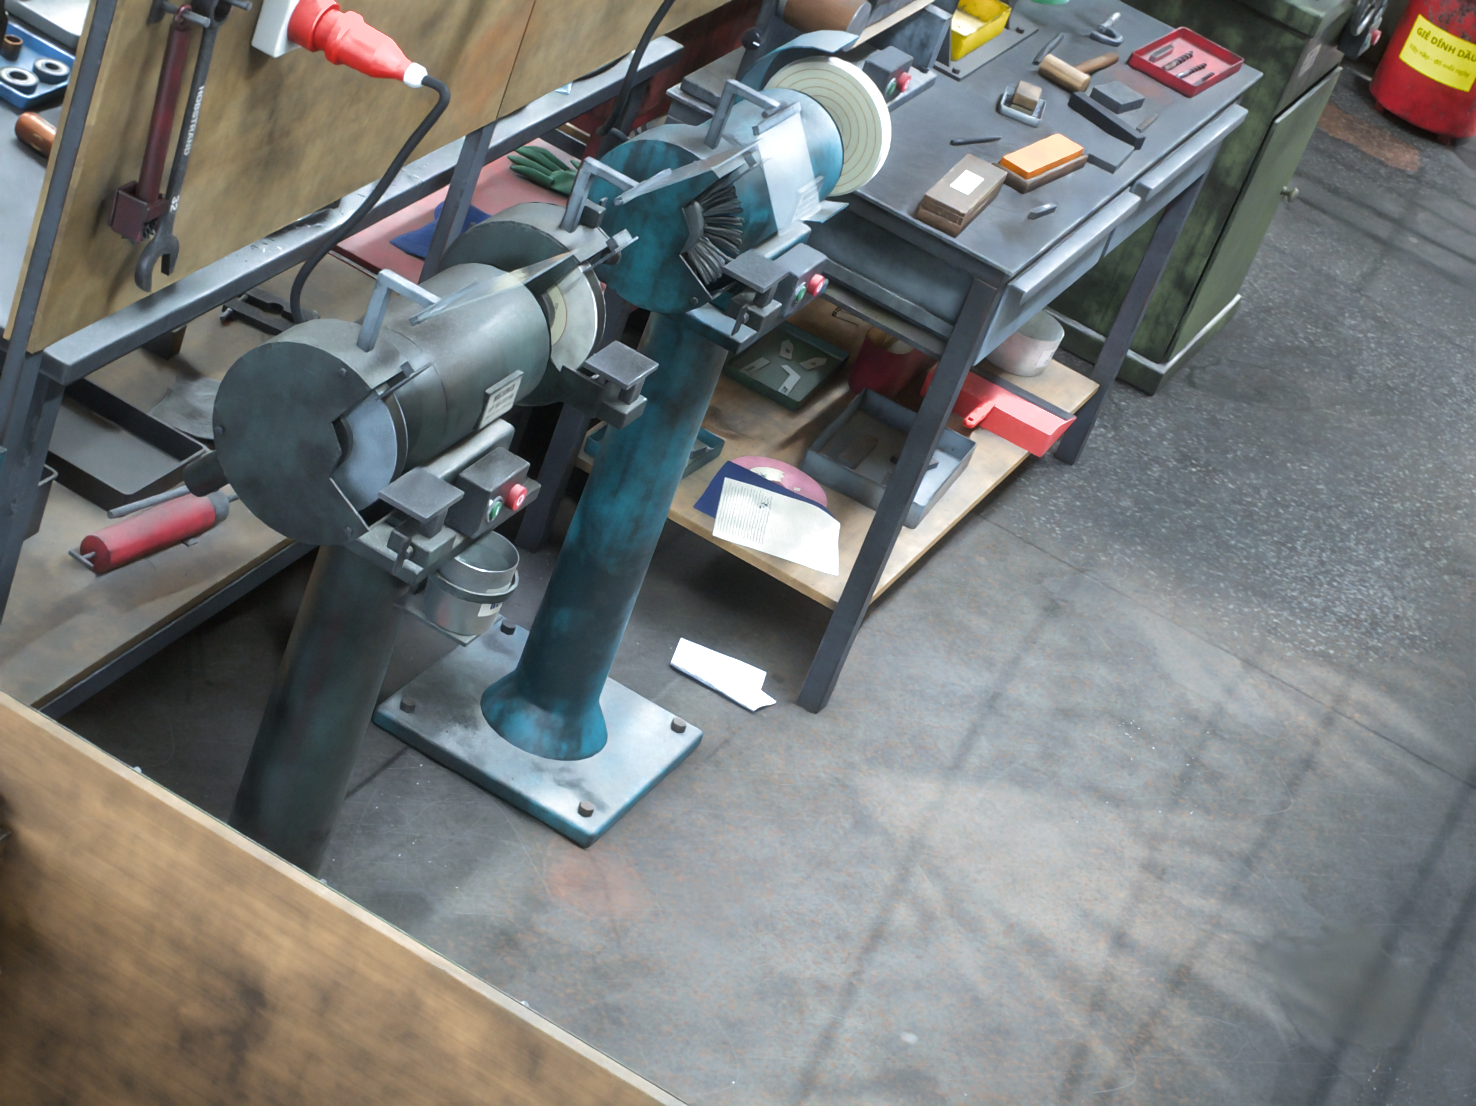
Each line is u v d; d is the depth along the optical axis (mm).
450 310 3833
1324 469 6795
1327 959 5329
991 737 5542
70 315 3723
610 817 4953
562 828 4920
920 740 5463
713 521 5456
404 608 3985
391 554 3839
